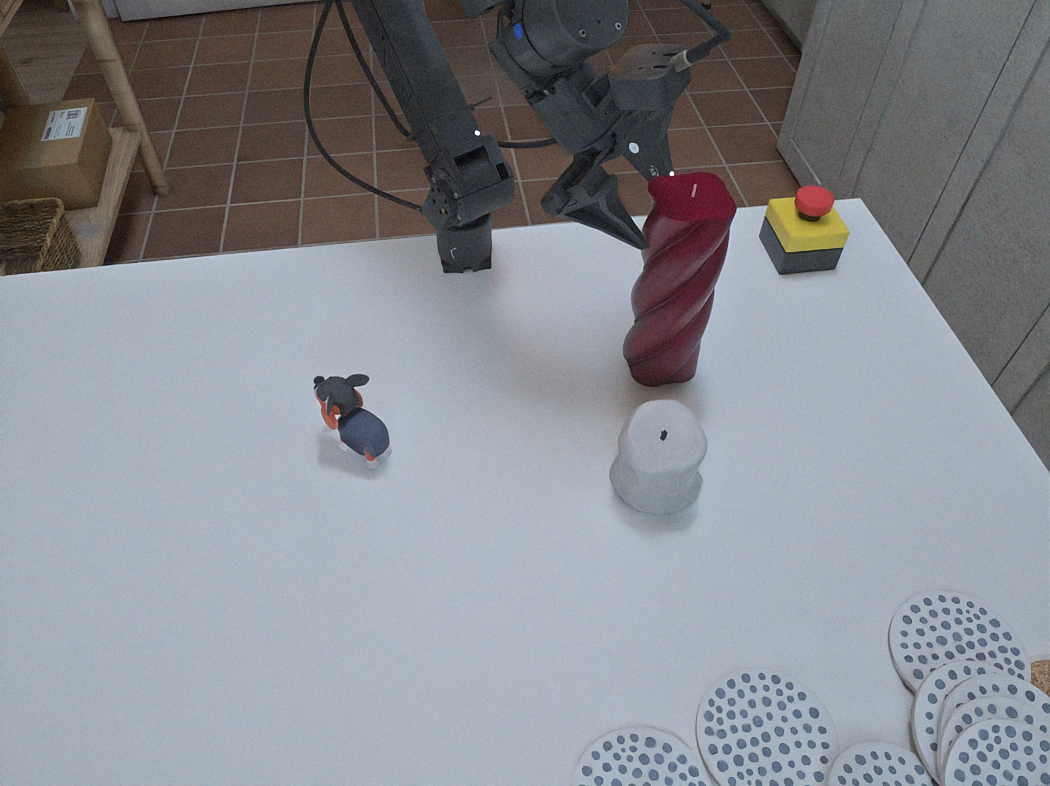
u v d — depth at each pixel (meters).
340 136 2.343
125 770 0.540
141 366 0.782
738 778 0.533
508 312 0.833
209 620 0.612
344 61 2.635
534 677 0.585
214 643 0.600
